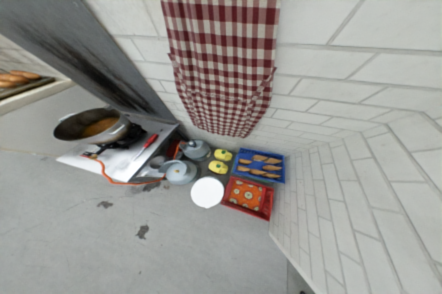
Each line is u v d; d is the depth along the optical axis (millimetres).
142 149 660
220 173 980
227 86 318
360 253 321
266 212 809
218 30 194
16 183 1043
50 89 554
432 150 265
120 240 791
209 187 794
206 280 676
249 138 776
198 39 216
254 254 743
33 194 982
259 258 732
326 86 303
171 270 701
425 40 188
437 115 276
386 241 284
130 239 794
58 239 796
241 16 171
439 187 241
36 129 555
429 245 229
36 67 575
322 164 561
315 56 246
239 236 800
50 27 327
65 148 674
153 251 755
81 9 262
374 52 217
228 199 918
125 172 586
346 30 199
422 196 257
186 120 747
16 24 346
